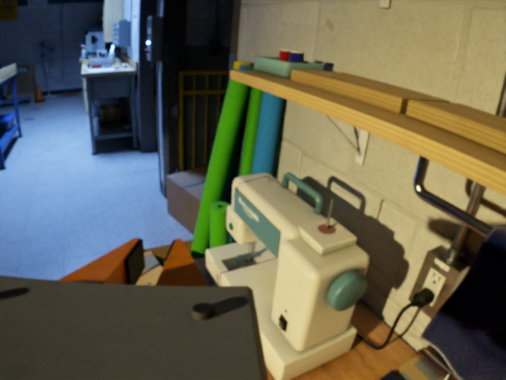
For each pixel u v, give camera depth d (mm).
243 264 746
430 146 291
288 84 515
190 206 2170
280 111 927
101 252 1954
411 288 631
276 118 927
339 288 456
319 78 509
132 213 2415
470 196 477
